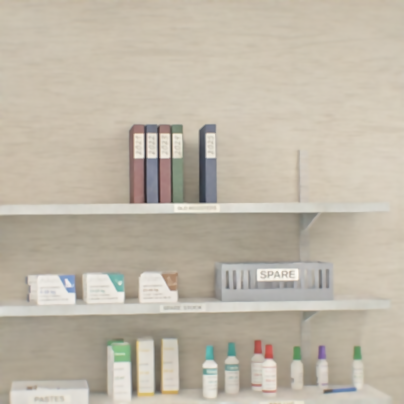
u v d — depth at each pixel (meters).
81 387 2.850
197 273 2.947
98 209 2.665
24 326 2.885
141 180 2.741
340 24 3.015
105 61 2.931
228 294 2.724
